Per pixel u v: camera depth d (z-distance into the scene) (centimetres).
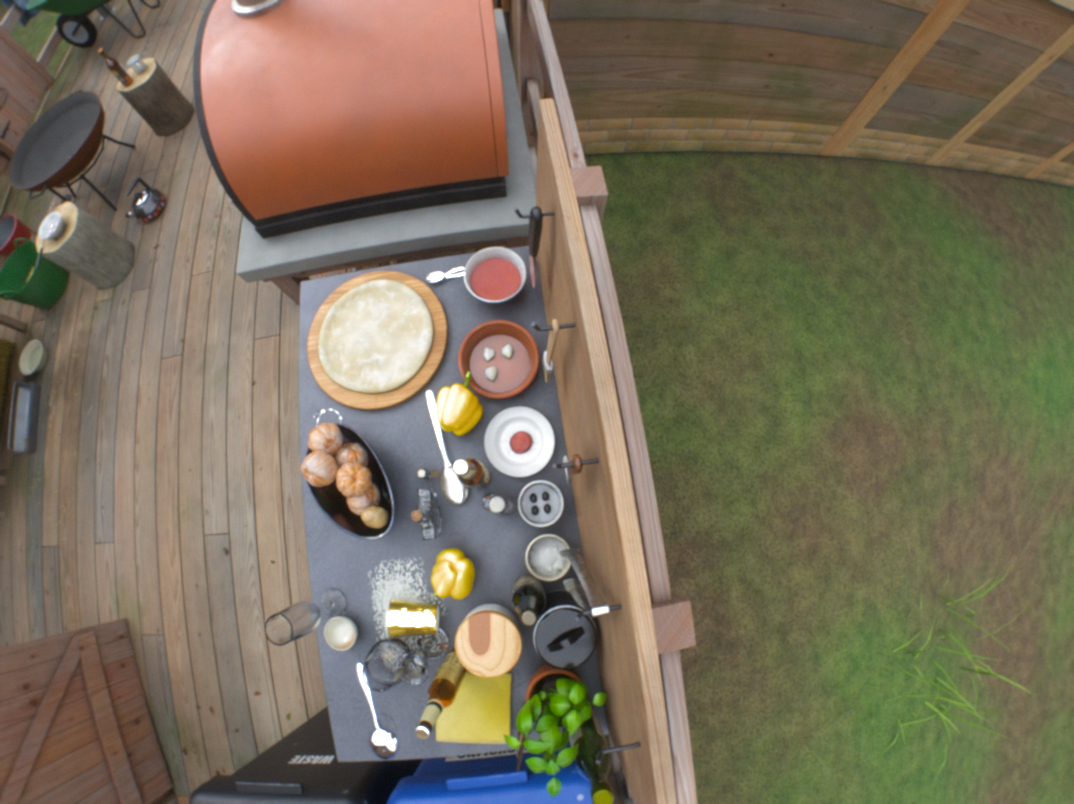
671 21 139.0
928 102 174.2
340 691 77.2
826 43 146.2
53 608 154.0
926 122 188.9
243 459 174.1
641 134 200.0
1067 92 151.1
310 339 90.4
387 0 72.1
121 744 125.2
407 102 79.4
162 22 240.2
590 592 52.6
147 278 191.3
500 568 83.7
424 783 80.7
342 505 80.6
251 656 156.8
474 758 93.8
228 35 69.9
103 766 114.4
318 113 77.5
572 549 72.2
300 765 92.3
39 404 174.5
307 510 84.6
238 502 170.1
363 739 75.3
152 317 186.7
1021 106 167.1
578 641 67.6
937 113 180.9
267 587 163.3
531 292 95.9
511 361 91.6
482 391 86.7
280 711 152.5
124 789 116.7
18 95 199.9
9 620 150.3
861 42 144.0
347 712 76.4
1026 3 110.2
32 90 210.6
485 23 74.3
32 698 100.1
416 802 75.5
